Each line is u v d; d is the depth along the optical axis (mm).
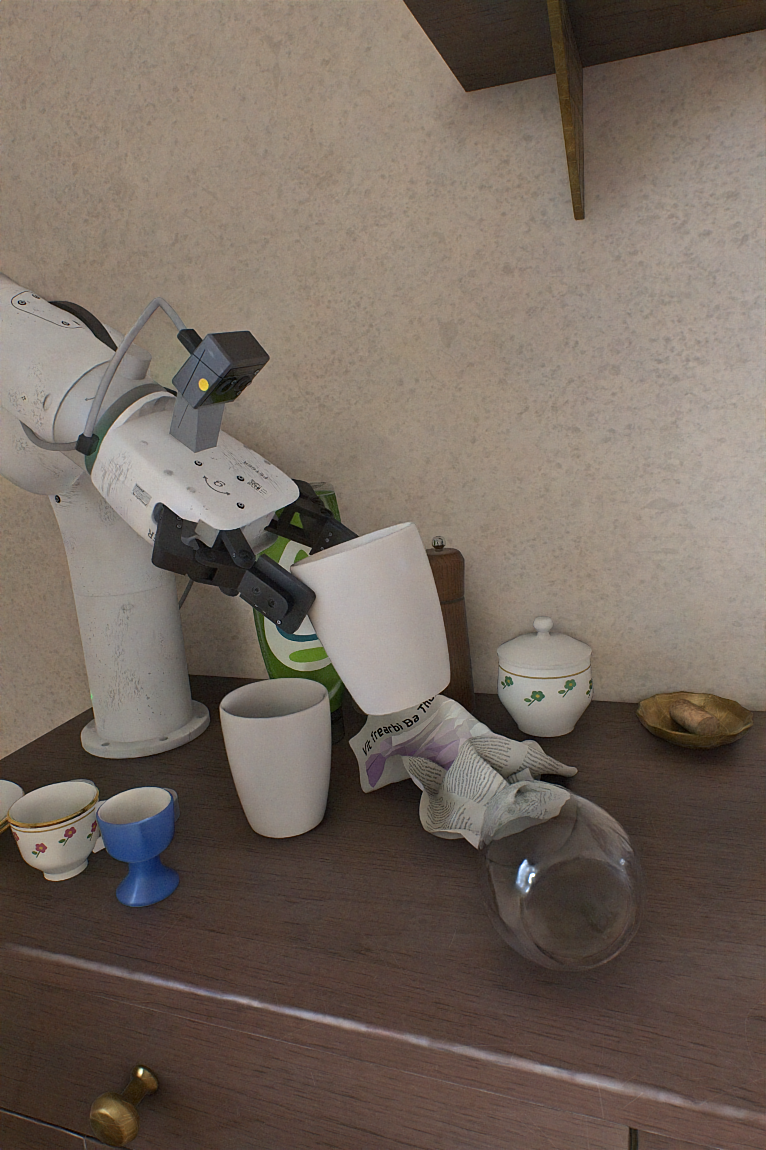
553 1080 359
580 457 737
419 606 439
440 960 433
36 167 862
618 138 663
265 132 765
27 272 899
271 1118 446
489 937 449
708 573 723
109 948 463
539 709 677
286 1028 409
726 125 635
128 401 480
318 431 822
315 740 551
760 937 433
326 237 770
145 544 704
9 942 475
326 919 475
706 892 474
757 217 643
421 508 804
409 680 441
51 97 835
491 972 421
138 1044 470
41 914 500
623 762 643
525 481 760
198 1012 429
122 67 800
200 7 758
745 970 410
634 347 698
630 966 418
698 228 659
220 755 711
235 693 590
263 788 547
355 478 821
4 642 1053
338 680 711
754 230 646
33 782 685
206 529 461
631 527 737
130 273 853
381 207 745
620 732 698
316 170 757
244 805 567
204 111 781
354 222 757
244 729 537
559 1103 361
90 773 694
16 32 831
